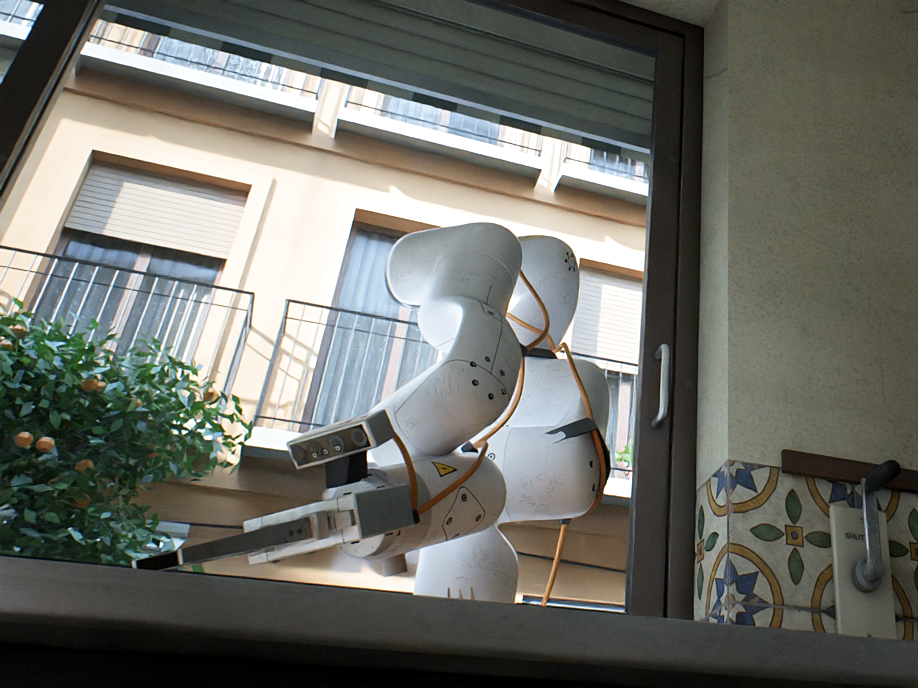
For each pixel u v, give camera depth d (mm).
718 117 1913
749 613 1375
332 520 783
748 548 1425
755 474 1492
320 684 507
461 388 922
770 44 2020
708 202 1851
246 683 494
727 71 1927
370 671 520
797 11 2113
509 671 538
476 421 932
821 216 1829
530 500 1045
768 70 1977
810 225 1806
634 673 552
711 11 2115
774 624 1382
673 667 549
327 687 508
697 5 2101
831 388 1635
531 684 549
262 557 816
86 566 458
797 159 1880
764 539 1443
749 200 1774
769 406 1565
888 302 1788
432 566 989
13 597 441
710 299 1718
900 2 2291
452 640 507
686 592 1479
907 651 610
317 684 507
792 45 2048
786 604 1405
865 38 2164
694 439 1618
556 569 1103
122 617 454
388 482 862
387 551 858
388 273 1155
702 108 2018
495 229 1169
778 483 1500
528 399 1131
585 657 531
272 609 480
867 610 1439
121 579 461
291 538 759
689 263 1799
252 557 820
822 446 1568
